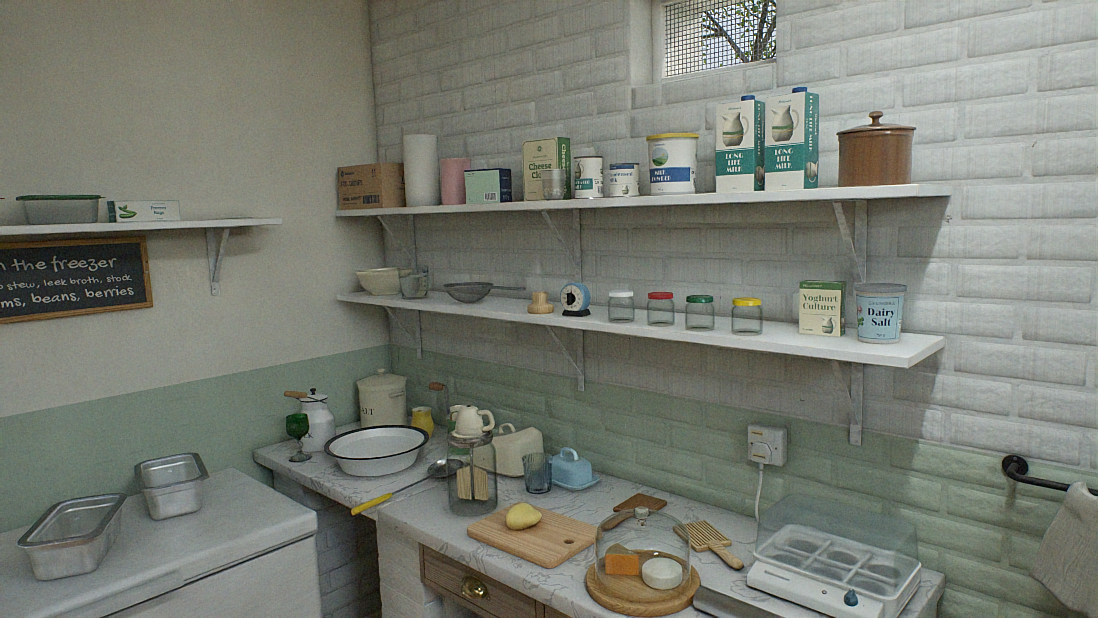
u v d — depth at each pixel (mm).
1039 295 1283
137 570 1589
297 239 2444
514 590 1584
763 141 1525
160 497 1831
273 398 2417
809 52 1515
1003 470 1356
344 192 2456
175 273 2158
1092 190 1212
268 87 2333
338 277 2570
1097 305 1229
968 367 1376
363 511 1911
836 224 1520
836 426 1573
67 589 1516
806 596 1330
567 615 1475
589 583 1417
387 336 2744
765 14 6981
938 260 1392
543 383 2192
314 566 1894
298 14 2392
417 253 2557
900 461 1486
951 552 1440
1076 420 1267
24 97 1854
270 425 2415
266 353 2388
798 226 1578
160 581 1580
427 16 2360
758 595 1390
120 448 2077
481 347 2374
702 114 1708
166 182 2123
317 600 1907
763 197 1390
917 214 1406
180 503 1862
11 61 1829
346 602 2422
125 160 2038
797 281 1593
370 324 2684
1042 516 1321
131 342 2081
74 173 1948
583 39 1924
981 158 1319
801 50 1526
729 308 1718
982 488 1387
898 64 1397
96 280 1997
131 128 2044
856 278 1487
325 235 2521
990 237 1324
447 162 2138
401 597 1936
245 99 2280
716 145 1541
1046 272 1271
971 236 1346
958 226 1361
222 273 2263
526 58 2076
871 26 1422
